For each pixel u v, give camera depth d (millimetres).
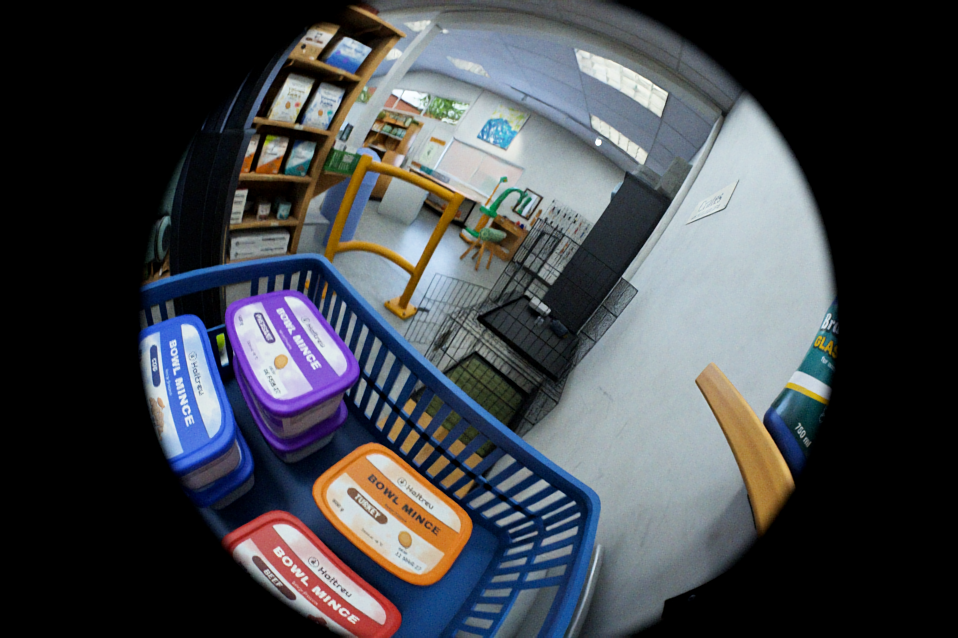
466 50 2914
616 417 528
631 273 1674
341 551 155
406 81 5765
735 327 292
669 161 2581
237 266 164
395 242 3287
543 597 181
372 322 245
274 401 137
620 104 2199
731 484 135
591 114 3080
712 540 101
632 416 462
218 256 462
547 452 760
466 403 212
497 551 235
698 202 932
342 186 1958
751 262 309
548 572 227
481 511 253
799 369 71
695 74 778
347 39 653
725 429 83
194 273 119
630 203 1873
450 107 9652
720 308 369
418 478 221
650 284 1052
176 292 105
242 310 168
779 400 80
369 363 1512
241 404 205
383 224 3627
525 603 178
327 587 85
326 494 157
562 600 92
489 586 168
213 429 87
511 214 5714
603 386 771
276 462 190
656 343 598
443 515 200
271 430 167
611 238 2025
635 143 2942
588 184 4847
